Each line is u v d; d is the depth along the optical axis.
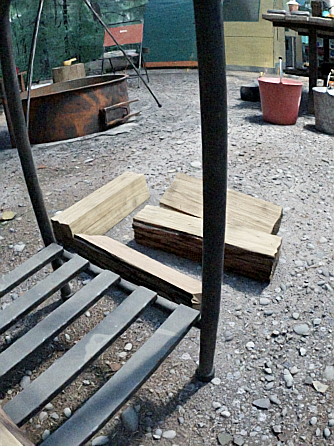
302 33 2.392
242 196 0.842
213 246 0.317
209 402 0.433
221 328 0.566
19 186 1.238
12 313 0.414
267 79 1.796
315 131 1.626
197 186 0.933
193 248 0.713
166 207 0.959
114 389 0.308
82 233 0.812
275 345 0.510
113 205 0.904
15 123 0.441
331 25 1.439
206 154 0.269
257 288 0.640
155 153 1.404
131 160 1.356
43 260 0.520
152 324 0.590
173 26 5.478
